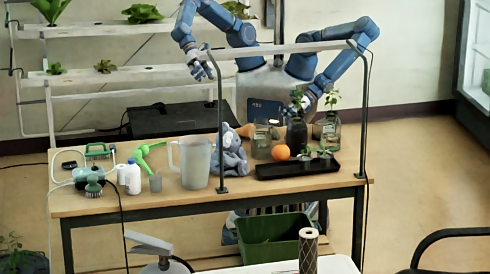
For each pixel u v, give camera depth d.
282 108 4.420
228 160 3.811
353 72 6.221
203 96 6.058
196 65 3.931
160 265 3.499
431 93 6.414
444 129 6.249
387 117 6.409
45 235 5.001
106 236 4.986
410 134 6.178
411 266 3.710
